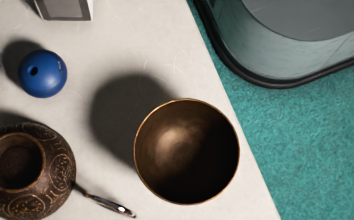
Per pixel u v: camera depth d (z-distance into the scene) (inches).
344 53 50.98
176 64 34.62
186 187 32.07
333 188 53.46
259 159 53.70
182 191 31.85
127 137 33.69
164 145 32.62
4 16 34.77
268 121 54.41
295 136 54.23
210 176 32.16
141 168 30.87
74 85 34.15
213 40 54.84
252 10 43.86
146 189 33.17
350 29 43.87
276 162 53.71
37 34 34.64
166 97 34.22
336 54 50.07
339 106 54.93
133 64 34.52
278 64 49.68
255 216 33.12
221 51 54.48
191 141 32.80
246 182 33.46
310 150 54.04
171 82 34.40
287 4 44.06
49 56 32.75
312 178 53.56
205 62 34.71
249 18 45.05
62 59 33.25
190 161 32.64
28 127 31.71
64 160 31.72
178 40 34.90
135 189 33.15
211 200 33.20
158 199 33.09
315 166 53.78
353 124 54.66
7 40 34.50
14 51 34.39
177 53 34.75
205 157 32.63
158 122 31.91
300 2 44.12
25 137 30.25
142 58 34.61
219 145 32.27
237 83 54.98
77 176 33.17
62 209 32.79
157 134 32.32
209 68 34.65
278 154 53.86
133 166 33.39
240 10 45.60
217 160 32.29
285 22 43.78
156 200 33.08
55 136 32.11
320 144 54.18
